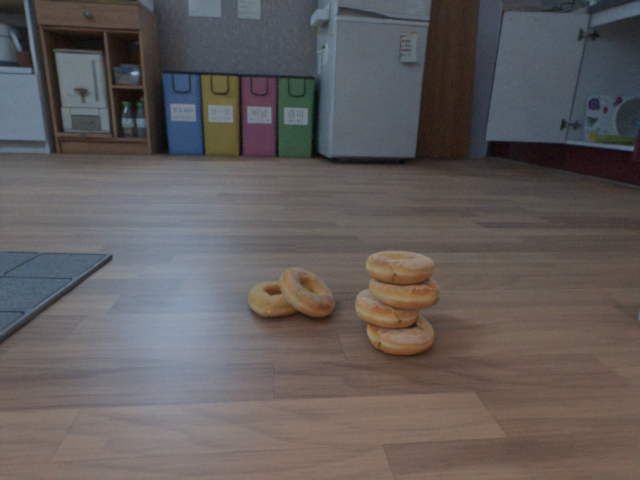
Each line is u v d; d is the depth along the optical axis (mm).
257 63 2909
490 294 720
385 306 531
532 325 616
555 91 2294
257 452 371
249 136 2709
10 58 2424
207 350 525
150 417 409
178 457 363
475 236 1067
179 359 505
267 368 493
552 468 365
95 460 357
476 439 395
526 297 712
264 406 429
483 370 503
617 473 362
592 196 1690
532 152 2734
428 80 2900
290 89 2630
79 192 1442
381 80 2379
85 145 2570
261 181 1787
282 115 2674
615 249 997
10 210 1173
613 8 2050
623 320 641
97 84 2487
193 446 376
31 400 427
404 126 2478
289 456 368
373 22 2284
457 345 556
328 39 2441
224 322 596
